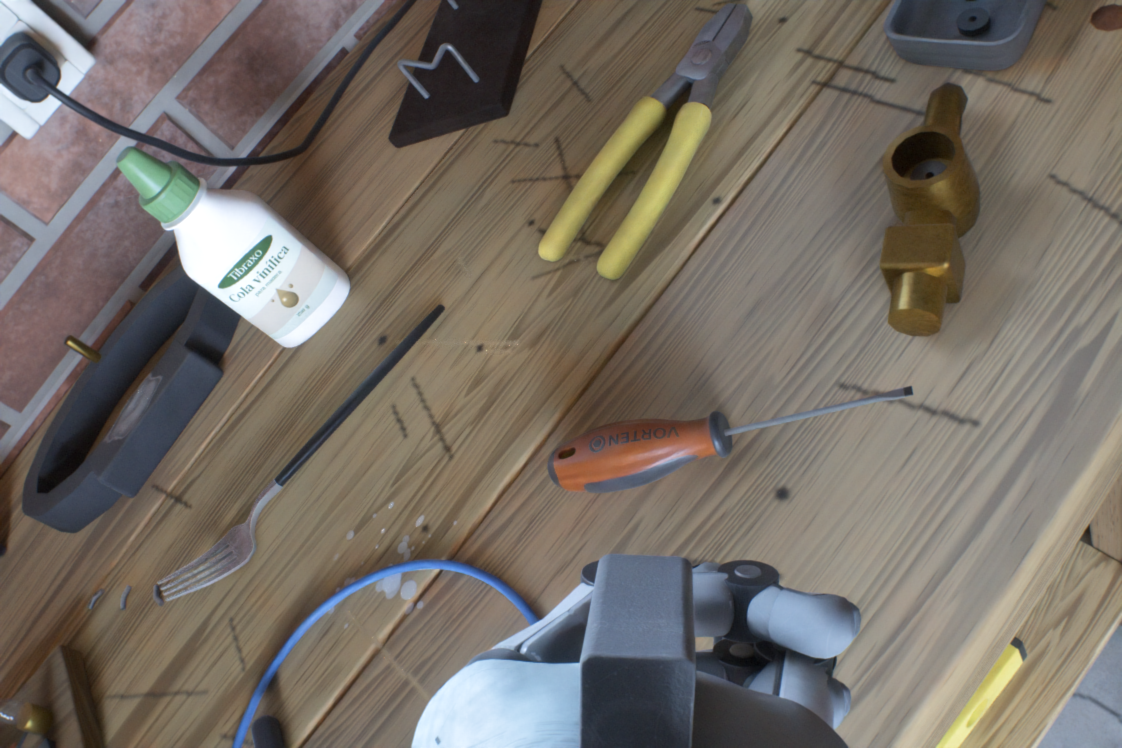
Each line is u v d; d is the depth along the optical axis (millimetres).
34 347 655
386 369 487
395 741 375
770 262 403
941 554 304
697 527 357
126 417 556
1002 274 344
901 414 337
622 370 415
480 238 512
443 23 636
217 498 516
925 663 289
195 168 681
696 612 192
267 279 509
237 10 660
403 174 584
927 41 393
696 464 371
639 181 471
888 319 341
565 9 589
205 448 550
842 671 301
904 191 345
